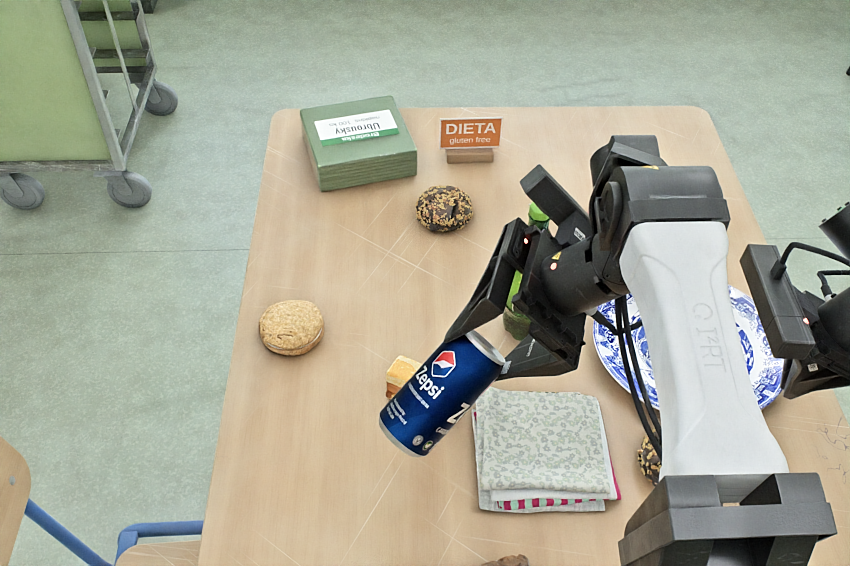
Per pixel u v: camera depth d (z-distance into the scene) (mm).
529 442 1019
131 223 2425
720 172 1414
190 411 1975
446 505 978
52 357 2081
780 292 779
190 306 2205
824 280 860
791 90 2945
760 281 790
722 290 547
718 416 498
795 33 3216
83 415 1963
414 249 1275
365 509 973
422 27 3213
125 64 2663
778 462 484
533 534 954
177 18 3237
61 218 2436
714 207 577
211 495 983
